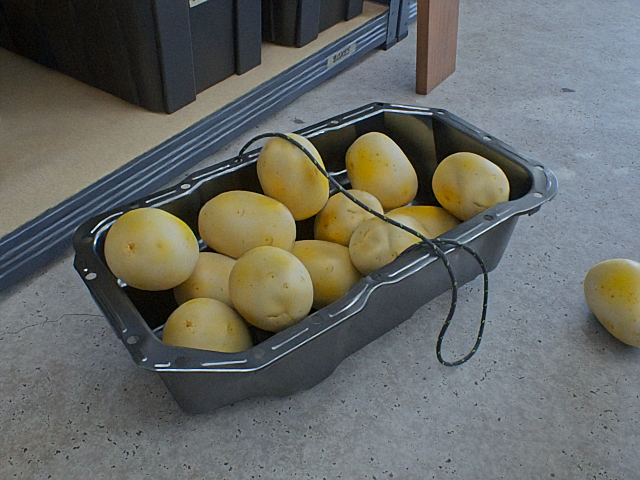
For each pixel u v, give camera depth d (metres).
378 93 0.975
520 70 1.052
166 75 0.730
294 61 0.898
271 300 0.460
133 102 0.768
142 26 0.683
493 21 1.222
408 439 0.507
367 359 0.569
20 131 0.731
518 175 0.618
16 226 0.597
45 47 0.815
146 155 0.699
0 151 0.697
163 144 0.717
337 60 0.973
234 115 0.804
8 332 0.583
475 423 0.520
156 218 0.465
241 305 0.475
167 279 0.470
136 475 0.477
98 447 0.494
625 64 1.082
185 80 0.763
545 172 0.602
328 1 0.952
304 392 0.540
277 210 0.549
